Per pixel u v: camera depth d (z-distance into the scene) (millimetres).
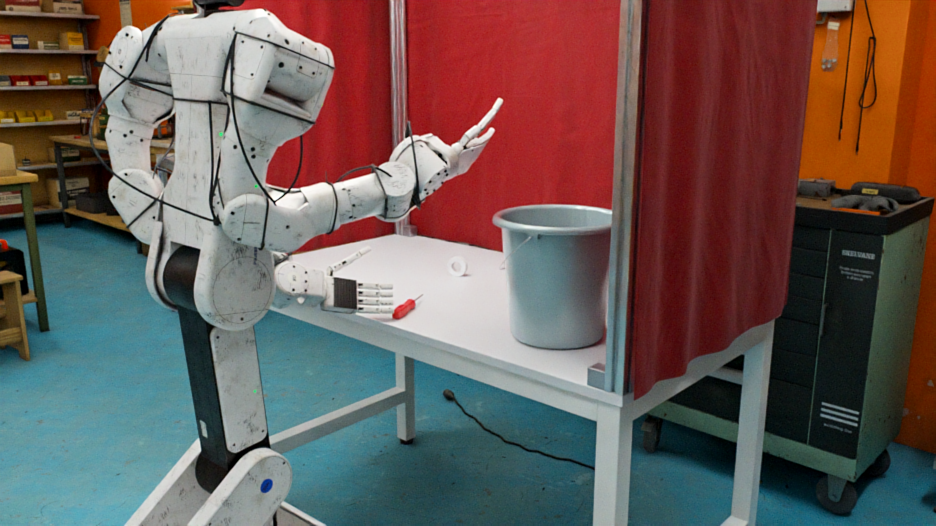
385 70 2699
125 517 2495
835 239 2313
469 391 3466
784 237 1838
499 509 2540
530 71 2369
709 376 2679
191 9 5717
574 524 2457
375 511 2529
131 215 1595
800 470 2786
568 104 2303
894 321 2435
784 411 2517
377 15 2632
